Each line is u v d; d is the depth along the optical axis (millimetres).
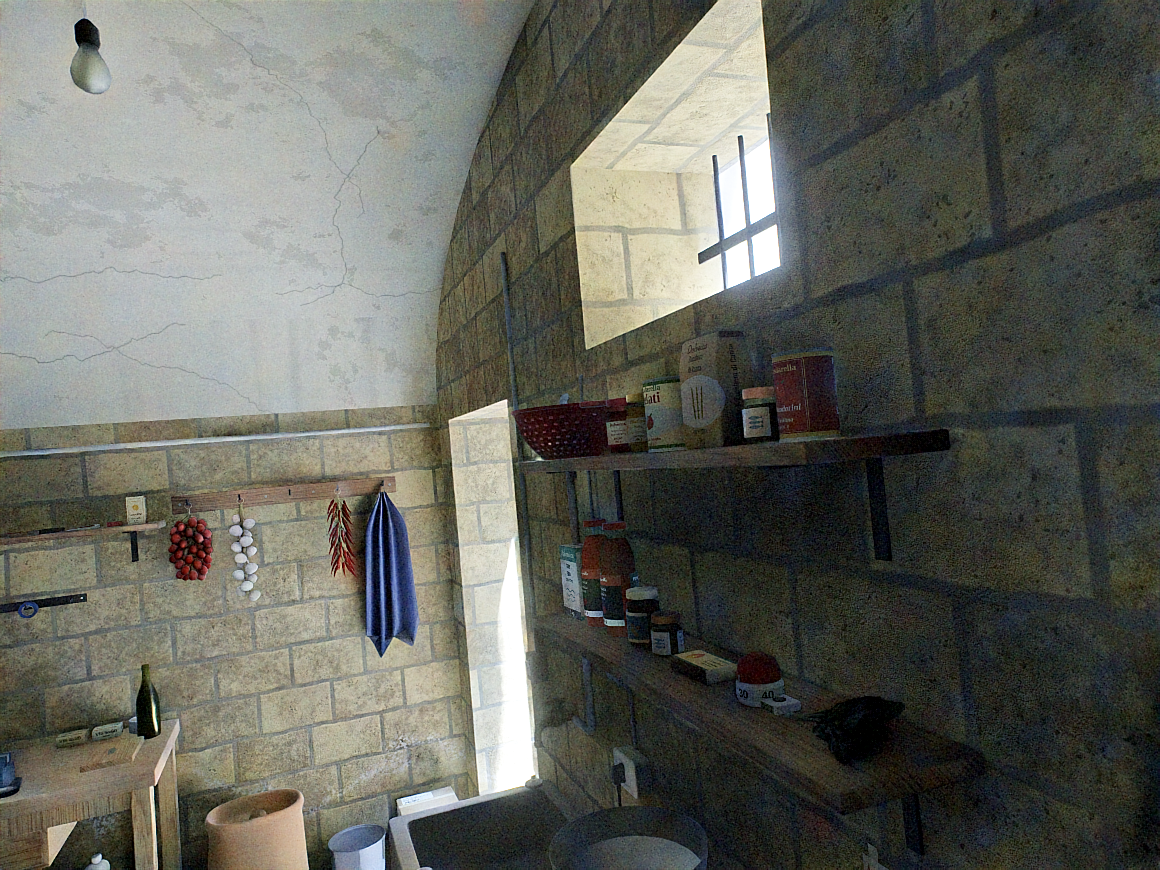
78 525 3212
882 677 1004
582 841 1426
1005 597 823
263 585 3441
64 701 3165
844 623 1065
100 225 2728
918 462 919
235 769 3366
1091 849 759
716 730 1016
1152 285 666
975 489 847
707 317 1340
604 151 1810
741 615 1310
